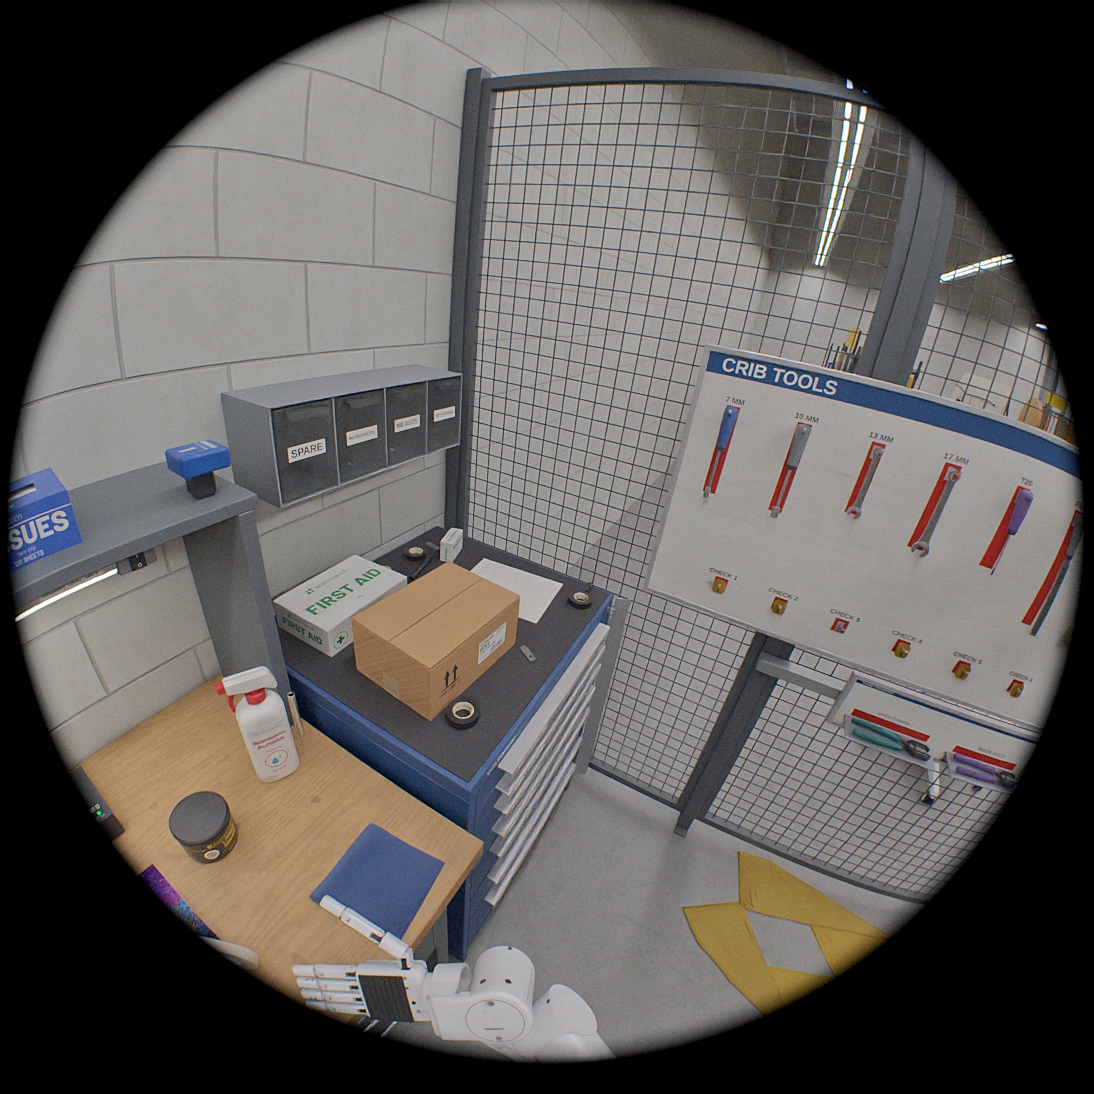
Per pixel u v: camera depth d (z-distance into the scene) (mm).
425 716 943
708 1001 1202
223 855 697
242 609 847
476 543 1603
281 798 824
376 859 752
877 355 961
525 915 1427
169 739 880
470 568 1460
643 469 4569
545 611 1312
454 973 470
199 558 867
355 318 1127
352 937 637
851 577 1095
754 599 1235
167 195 661
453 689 979
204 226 745
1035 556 872
